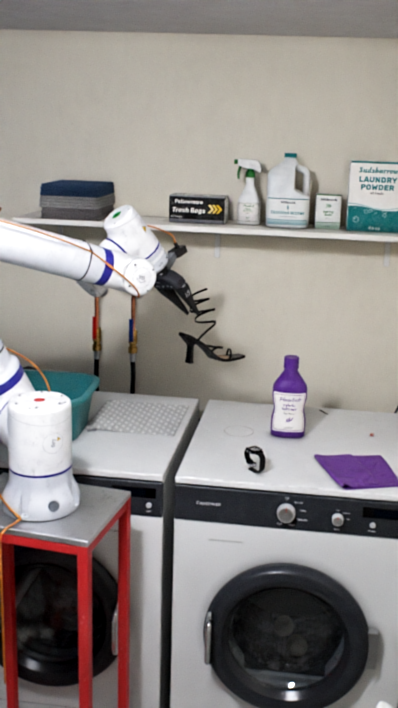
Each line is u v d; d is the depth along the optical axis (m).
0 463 2.378
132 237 2.241
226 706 2.484
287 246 2.974
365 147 2.856
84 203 2.779
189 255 3.028
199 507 2.330
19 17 2.558
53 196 2.790
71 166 3.003
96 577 2.380
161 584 2.414
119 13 2.381
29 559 2.392
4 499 2.046
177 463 2.568
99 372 3.185
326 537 2.307
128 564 2.235
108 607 2.397
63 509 2.032
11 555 2.326
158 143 2.943
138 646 2.472
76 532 1.965
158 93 2.900
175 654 2.462
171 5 2.185
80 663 2.011
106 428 2.644
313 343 3.049
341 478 2.322
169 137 2.933
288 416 2.613
